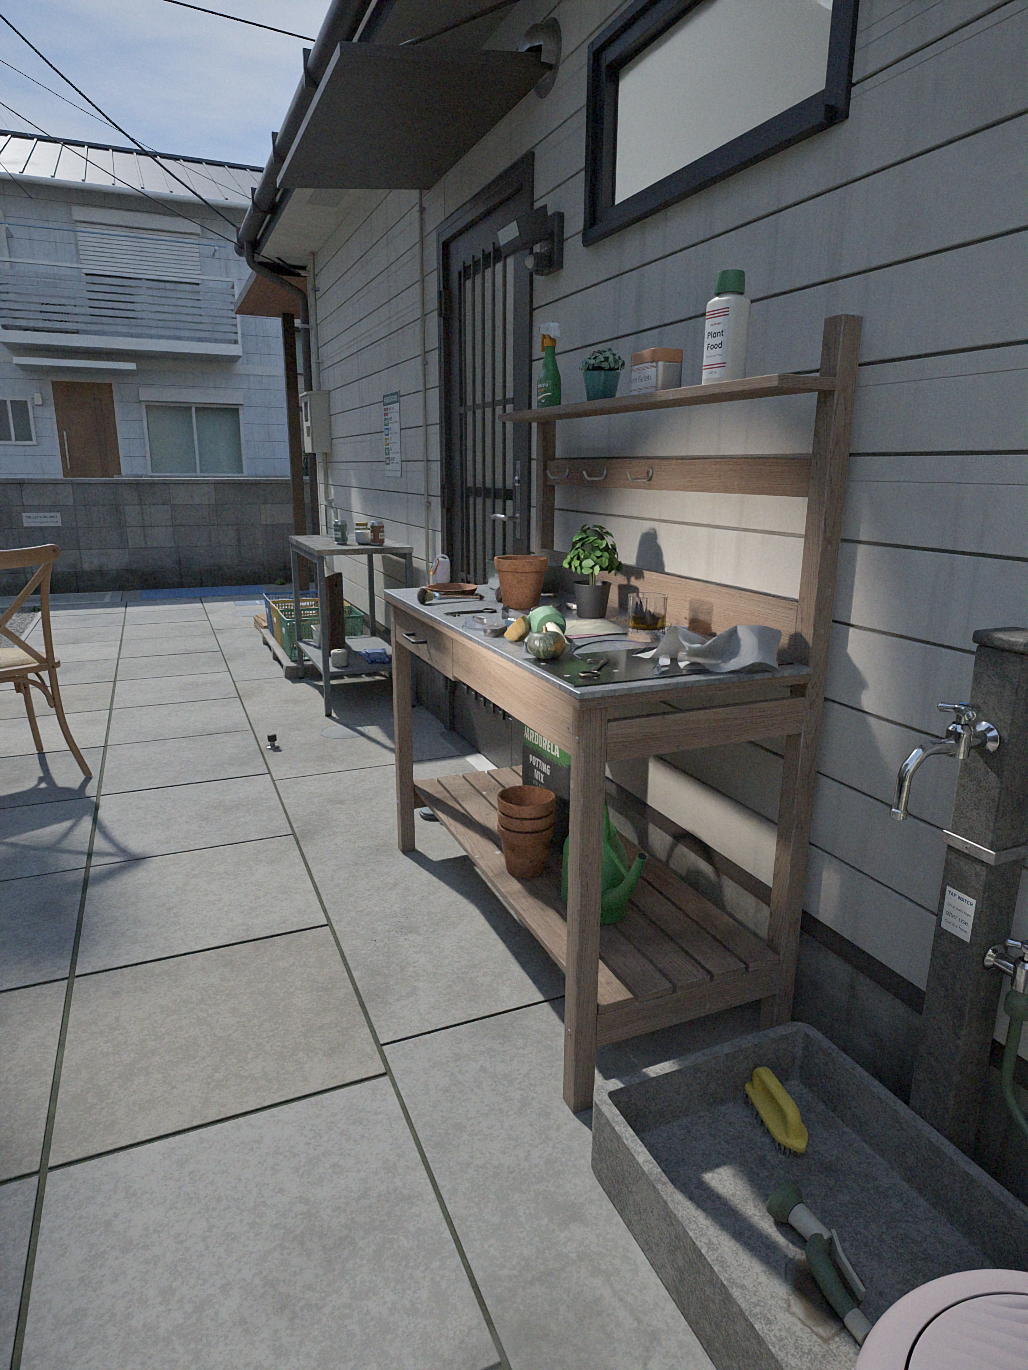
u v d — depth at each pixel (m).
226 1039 1.742
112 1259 1.258
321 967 1.996
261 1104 1.566
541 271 2.411
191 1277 1.231
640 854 1.587
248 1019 1.806
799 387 1.372
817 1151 1.422
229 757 3.423
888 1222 1.289
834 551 1.484
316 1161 1.438
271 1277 1.232
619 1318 1.176
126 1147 1.470
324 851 2.594
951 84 1.239
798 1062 1.575
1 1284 1.217
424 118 2.609
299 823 2.796
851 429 1.476
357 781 3.174
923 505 1.353
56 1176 1.403
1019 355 1.183
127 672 4.812
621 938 1.730
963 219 1.242
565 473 2.373
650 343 2.026
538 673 1.463
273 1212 1.339
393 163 3.003
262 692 4.410
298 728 3.810
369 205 4.201
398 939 2.115
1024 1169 1.304
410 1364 1.114
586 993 1.490
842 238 1.454
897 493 1.398
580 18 2.183
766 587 1.722
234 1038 1.746
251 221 5.083
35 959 2.017
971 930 1.235
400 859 2.546
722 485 1.728
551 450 2.475
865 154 1.393
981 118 1.201
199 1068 1.658
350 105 2.450
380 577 4.709
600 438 2.291
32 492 7.445
